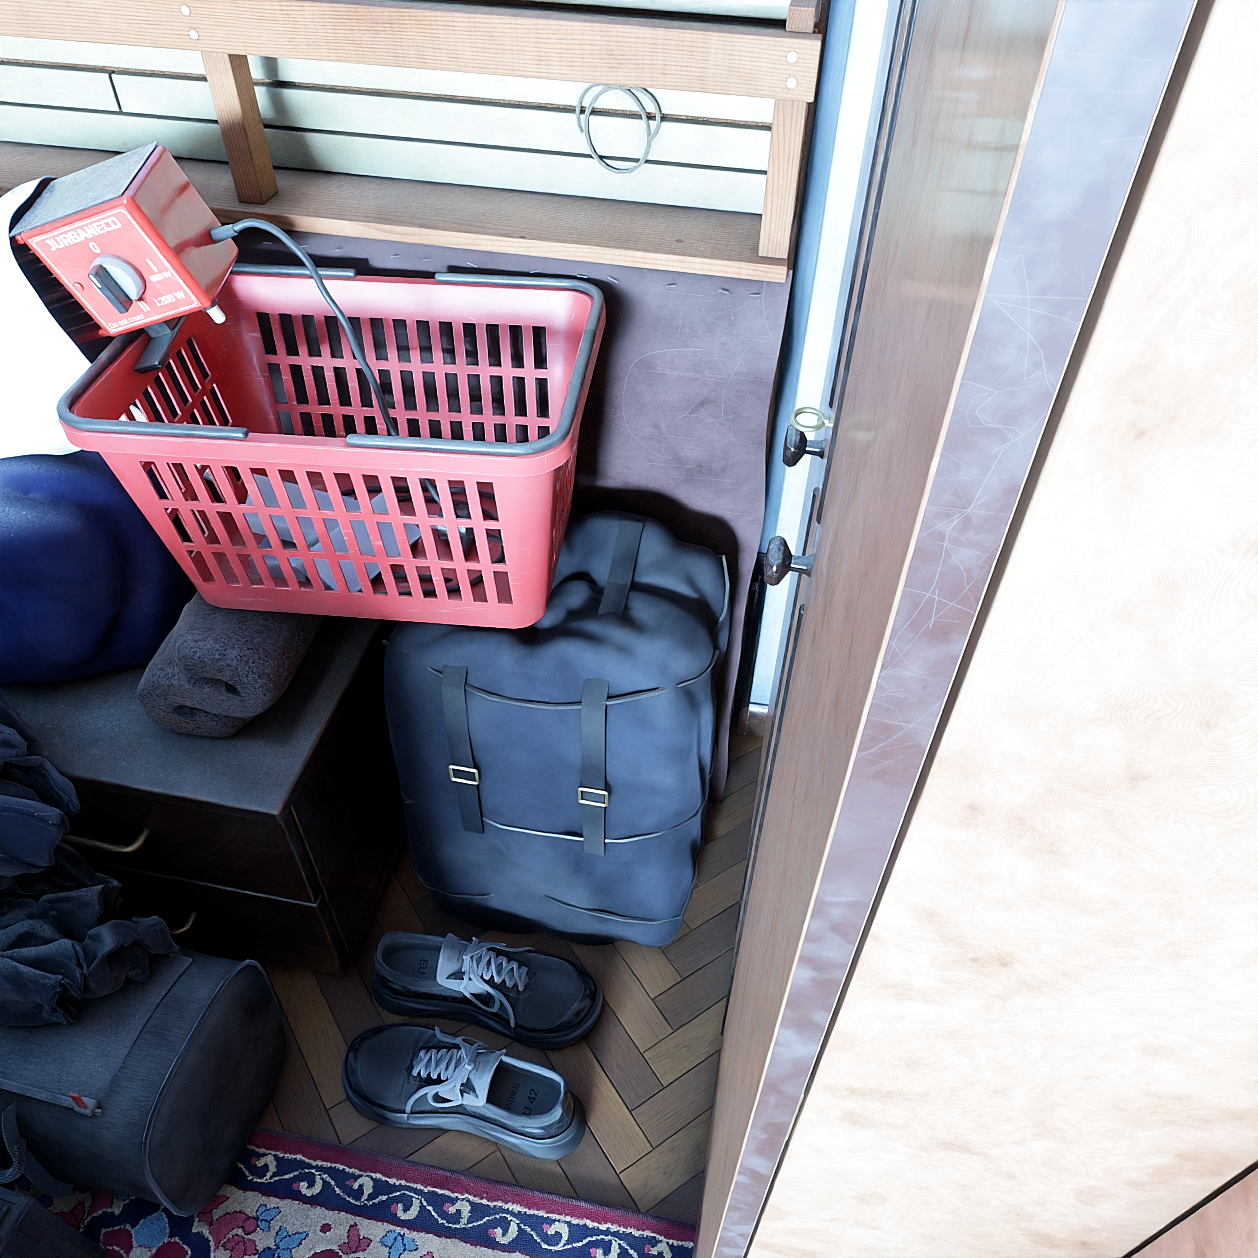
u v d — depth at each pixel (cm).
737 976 98.3
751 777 159.3
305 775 105.2
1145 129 14.5
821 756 35.3
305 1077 124.3
